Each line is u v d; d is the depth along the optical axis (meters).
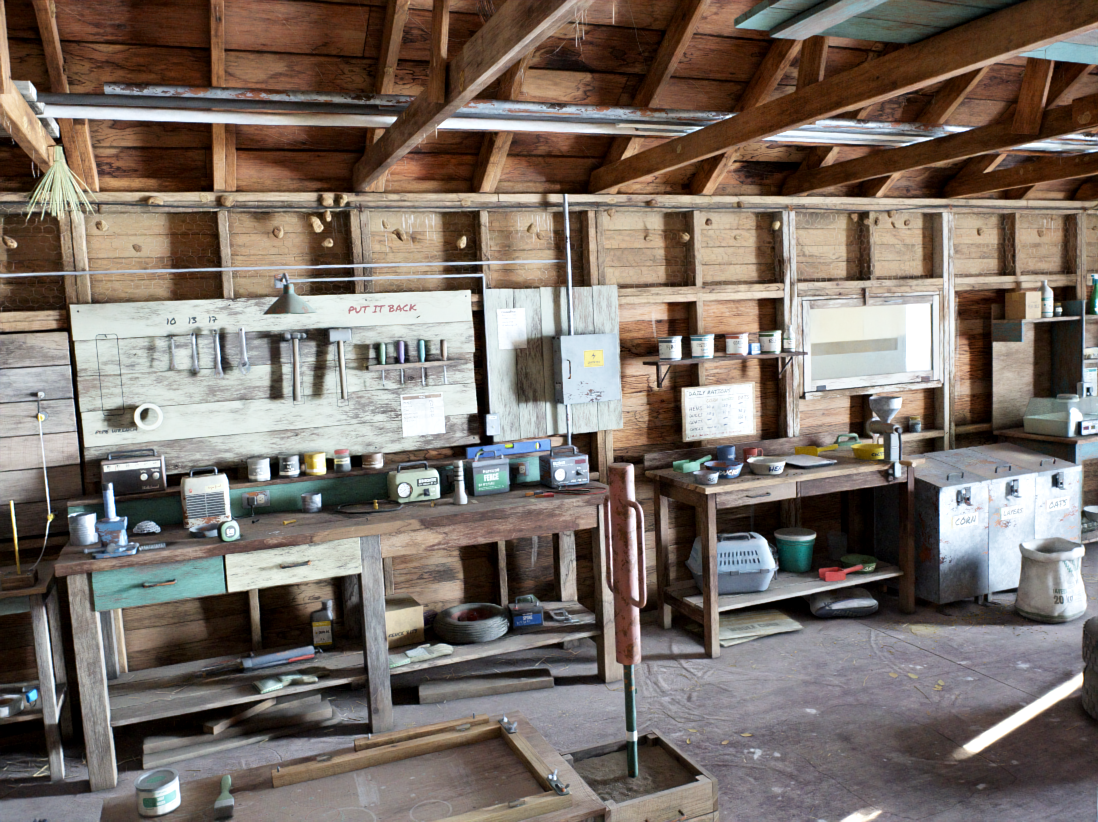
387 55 3.454
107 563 3.248
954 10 2.273
